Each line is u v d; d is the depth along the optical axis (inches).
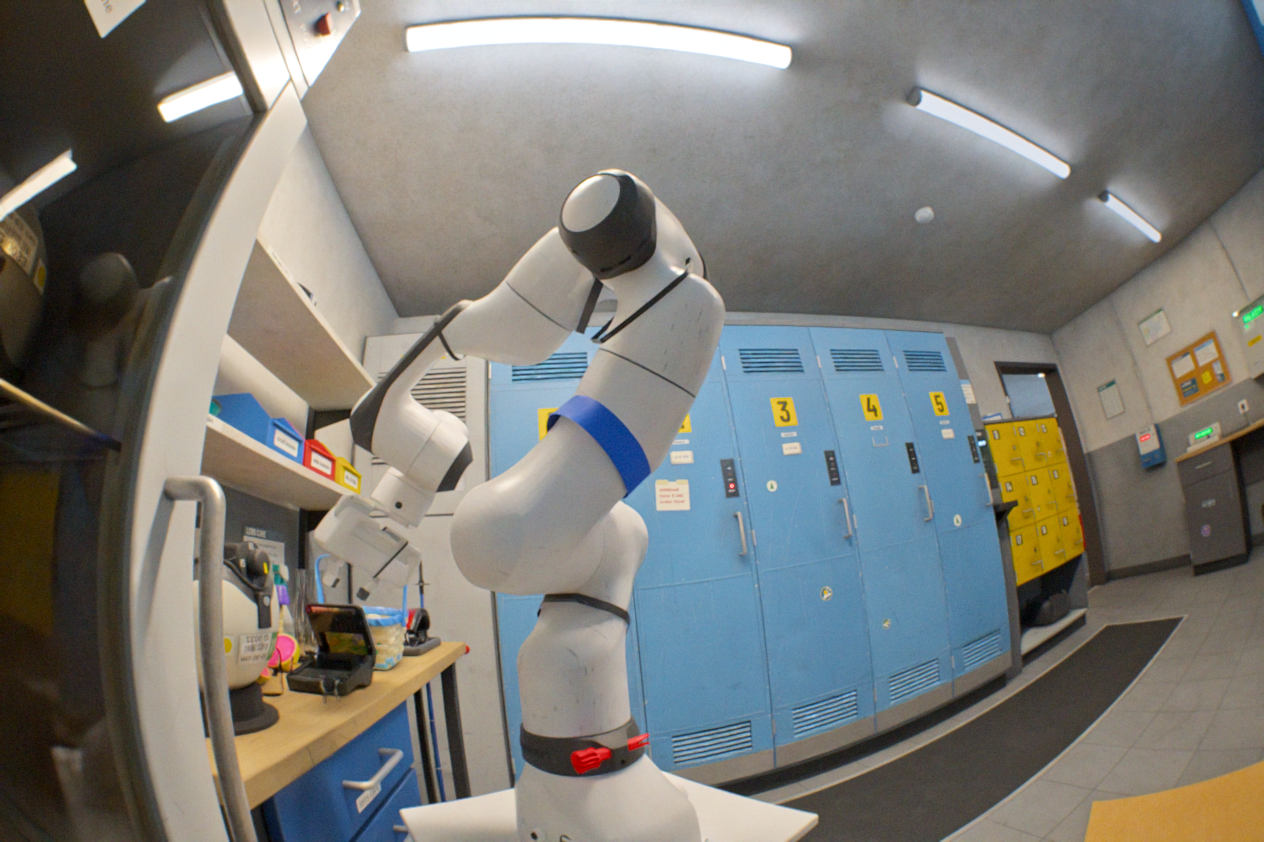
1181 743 16.50
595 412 16.20
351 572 61.72
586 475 15.94
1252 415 42.22
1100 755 27.54
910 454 77.29
